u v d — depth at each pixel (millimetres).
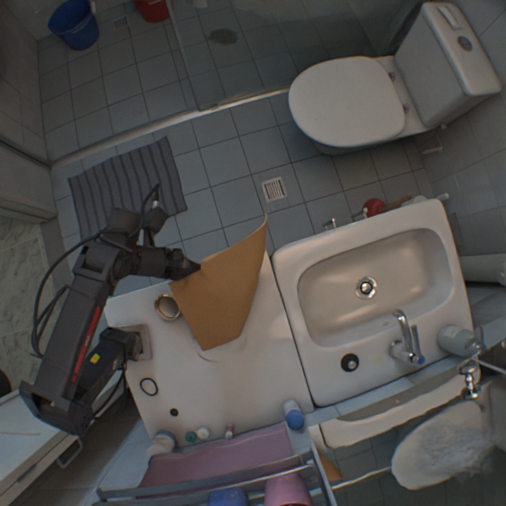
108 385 1035
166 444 771
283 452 582
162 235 1722
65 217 1727
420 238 962
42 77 1776
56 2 1550
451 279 881
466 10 959
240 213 1728
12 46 1452
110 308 869
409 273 1004
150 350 858
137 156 1731
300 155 1745
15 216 1472
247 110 1758
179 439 850
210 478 478
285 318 869
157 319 868
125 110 1759
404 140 1752
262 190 1735
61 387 438
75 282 521
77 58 1782
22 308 1700
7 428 672
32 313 1698
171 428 852
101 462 828
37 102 1718
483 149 1215
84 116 1759
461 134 1330
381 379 859
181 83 1767
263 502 475
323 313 998
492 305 1086
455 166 1459
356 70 1310
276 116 1756
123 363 716
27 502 606
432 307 884
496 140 1115
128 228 610
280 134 1751
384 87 1305
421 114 1316
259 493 559
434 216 883
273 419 854
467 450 288
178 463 645
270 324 868
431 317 868
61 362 456
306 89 1304
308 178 1738
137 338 824
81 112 1760
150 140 1749
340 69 1310
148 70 1773
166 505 474
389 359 862
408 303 984
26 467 501
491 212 1286
